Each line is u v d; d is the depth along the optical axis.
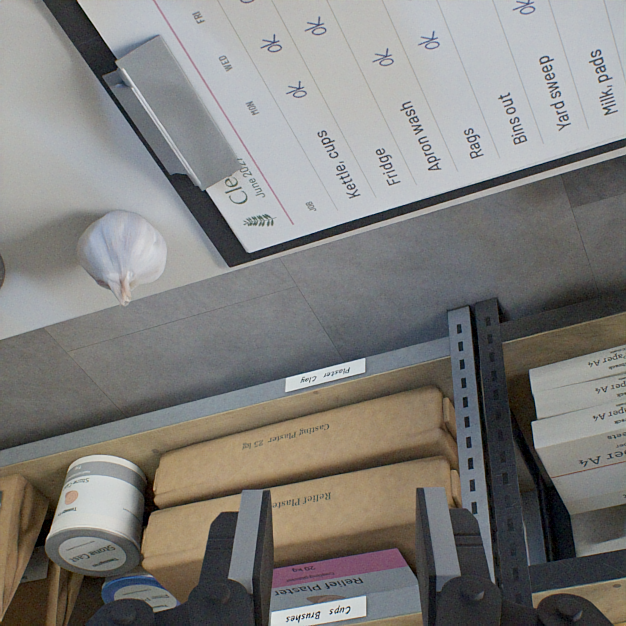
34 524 1.983
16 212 0.598
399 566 1.684
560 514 1.915
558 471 1.639
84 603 2.259
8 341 1.837
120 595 1.982
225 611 0.200
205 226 0.597
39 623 1.981
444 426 1.673
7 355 1.867
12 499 1.941
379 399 1.744
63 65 0.521
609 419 1.568
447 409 1.689
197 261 0.623
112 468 1.899
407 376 1.719
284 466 1.742
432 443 1.663
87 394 1.947
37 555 2.053
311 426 1.761
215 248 0.615
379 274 1.682
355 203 0.579
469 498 1.487
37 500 2.004
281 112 0.533
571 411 1.608
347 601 1.460
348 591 1.754
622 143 0.544
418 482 1.629
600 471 1.636
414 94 0.522
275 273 1.688
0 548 1.893
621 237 1.605
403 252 1.643
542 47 0.500
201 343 1.826
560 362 1.676
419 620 1.424
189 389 1.926
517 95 0.521
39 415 2.002
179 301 1.745
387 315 1.756
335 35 0.498
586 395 1.615
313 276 1.690
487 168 0.557
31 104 0.540
